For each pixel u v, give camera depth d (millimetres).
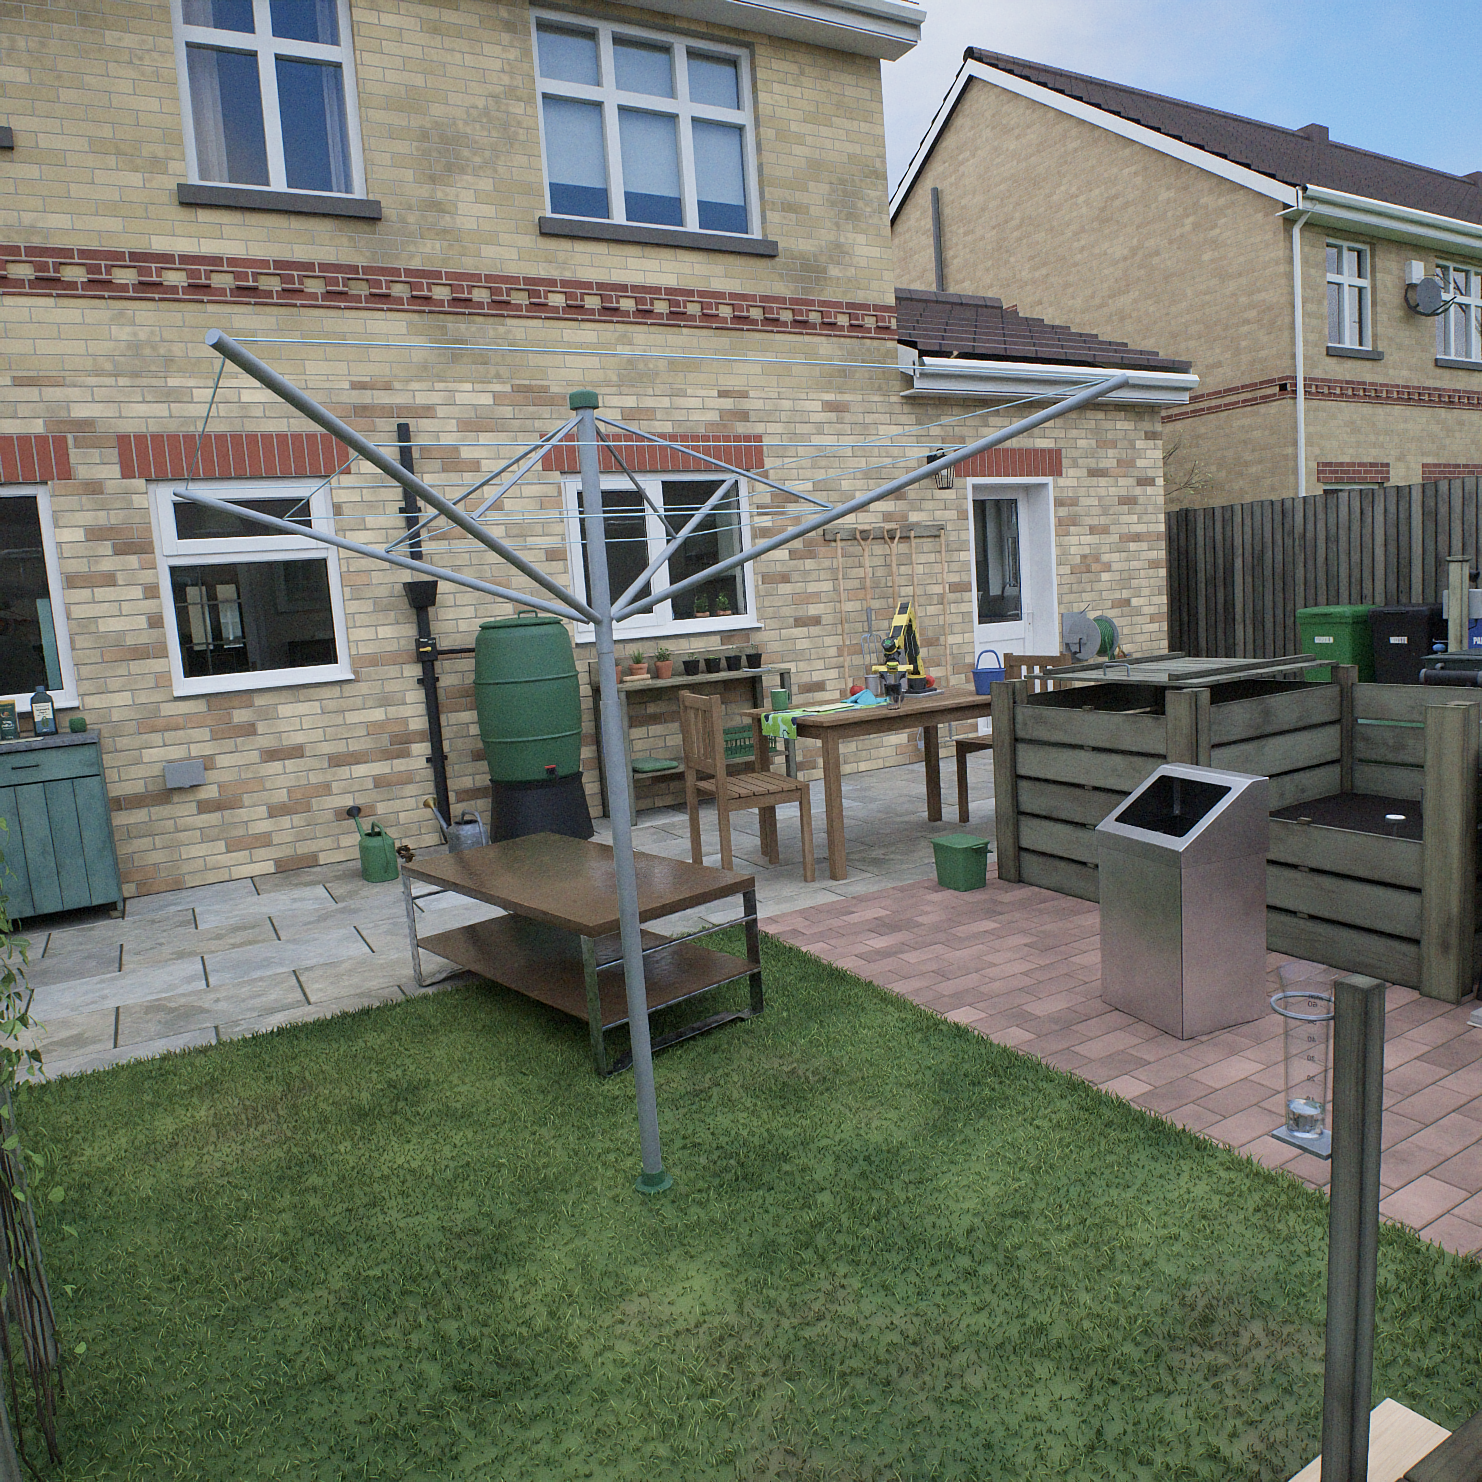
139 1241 2297
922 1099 2734
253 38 5466
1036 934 3942
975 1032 3131
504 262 6137
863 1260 2094
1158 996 3036
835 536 7366
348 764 5944
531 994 3242
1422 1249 1974
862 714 4860
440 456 6054
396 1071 3133
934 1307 1938
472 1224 2310
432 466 6038
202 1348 1946
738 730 7050
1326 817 3885
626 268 6500
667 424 6716
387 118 5758
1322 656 8482
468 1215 2349
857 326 7330
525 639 5784
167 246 5300
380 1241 2267
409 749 6103
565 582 6475
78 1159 2701
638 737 6791
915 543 7735
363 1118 2831
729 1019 3285
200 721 5560
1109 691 4862
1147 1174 2307
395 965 4109
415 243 5888
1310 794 4174
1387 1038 2868
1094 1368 1751
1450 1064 2689
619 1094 2867
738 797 4725
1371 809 3956
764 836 5396
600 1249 2192
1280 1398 1647
